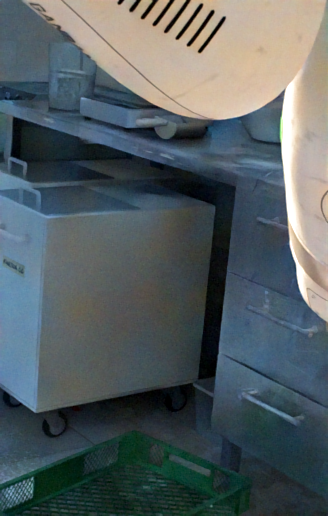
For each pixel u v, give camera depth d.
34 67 4.493
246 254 2.663
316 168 0.362
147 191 3.298
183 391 3.349
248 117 3.131
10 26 4.377
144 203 3.123
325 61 0.358
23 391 3.035
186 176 3.937
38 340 2.937
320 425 2.504
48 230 2.855
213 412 2.828
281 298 2.574
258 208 2.611
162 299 3.155
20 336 3.019
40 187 3.274
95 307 3.016
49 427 3.072
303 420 2.545
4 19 4.353
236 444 2.763
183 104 0.331
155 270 3.110
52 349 2.967
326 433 2.490
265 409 2.658
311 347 2.505
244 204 2.652
